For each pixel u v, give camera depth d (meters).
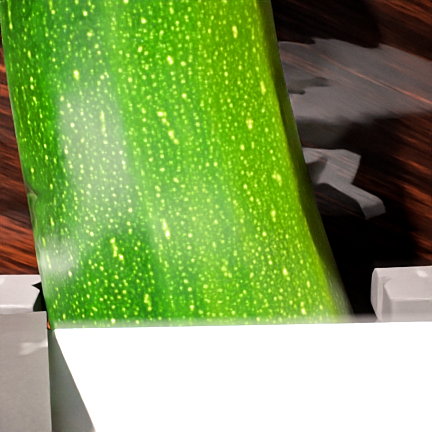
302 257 0.141
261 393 0.095
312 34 0.170
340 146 0.175
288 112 0.144
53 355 0.104
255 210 0.136
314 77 0.172
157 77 0.130
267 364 0.101
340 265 0.181
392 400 0.093
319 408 0.092
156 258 0.133
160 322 0.135
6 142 0.167
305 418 0.090
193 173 0.132
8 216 0.170
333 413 0.091
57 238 0.140
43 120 0.135
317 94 0.173
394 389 0.096
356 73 0.173
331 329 0.110
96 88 0.130
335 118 0.174
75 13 0.129
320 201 0.177
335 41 0.171
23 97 0.138
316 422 0.090
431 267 0.160
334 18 0.170
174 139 0.131
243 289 0.136
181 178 0.132
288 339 0.107
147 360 0.103
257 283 0.137
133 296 0.136
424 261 0.183
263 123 0.137
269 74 0.138
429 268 0.159
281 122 0.139
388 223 0.180
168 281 0.134
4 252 0.171
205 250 0.134
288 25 0.169
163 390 0.096
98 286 0.137
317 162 0.175
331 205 0.178
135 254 0.134
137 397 0.095
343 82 0.173
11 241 0.171
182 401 0.094
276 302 0.138
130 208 0.133
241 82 0.135
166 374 0.099
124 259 0.135
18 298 0.149
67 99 0.132
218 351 0.104
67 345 0.106
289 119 0.144
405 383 0.097
